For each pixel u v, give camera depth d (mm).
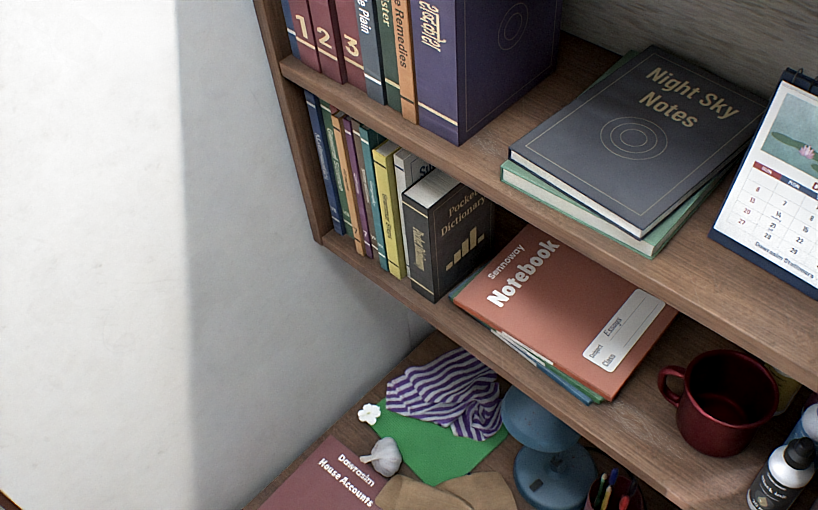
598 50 790
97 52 701
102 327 876
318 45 769
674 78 701
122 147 773
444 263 905
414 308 951
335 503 1261
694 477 780
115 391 945
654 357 874
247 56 831
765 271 593
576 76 765
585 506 1191
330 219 1024
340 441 1349
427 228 837
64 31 667
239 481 1272
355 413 1382
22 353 810
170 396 1028
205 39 781
